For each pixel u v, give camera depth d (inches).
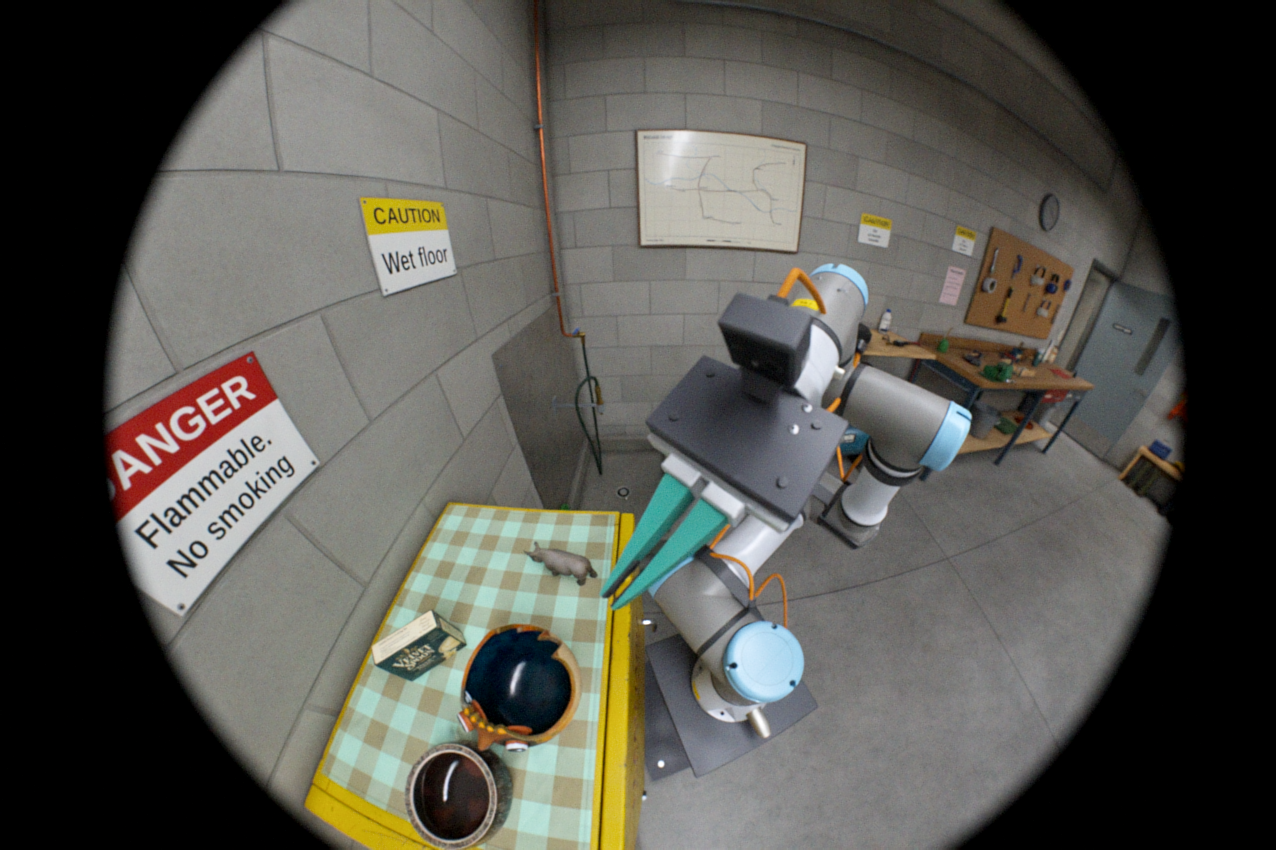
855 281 7.85
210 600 3.90
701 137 43.74
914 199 45.74
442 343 22.72
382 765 6.05
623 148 45.54
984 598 33.94
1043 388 44.98
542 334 48.48
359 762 5.71
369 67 8.47
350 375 13.29
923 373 71.44
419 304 19.33
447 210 20.95
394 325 16.86
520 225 36.97
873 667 31.30
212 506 4.94
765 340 4.81
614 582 6.18
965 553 43.71
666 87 38.58
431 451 21.13
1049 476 54.25
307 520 9.64
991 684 21.09
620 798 7.00
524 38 25.50
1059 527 38.82
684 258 57.90
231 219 4.98
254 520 6.72
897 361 69.63
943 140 36.40
